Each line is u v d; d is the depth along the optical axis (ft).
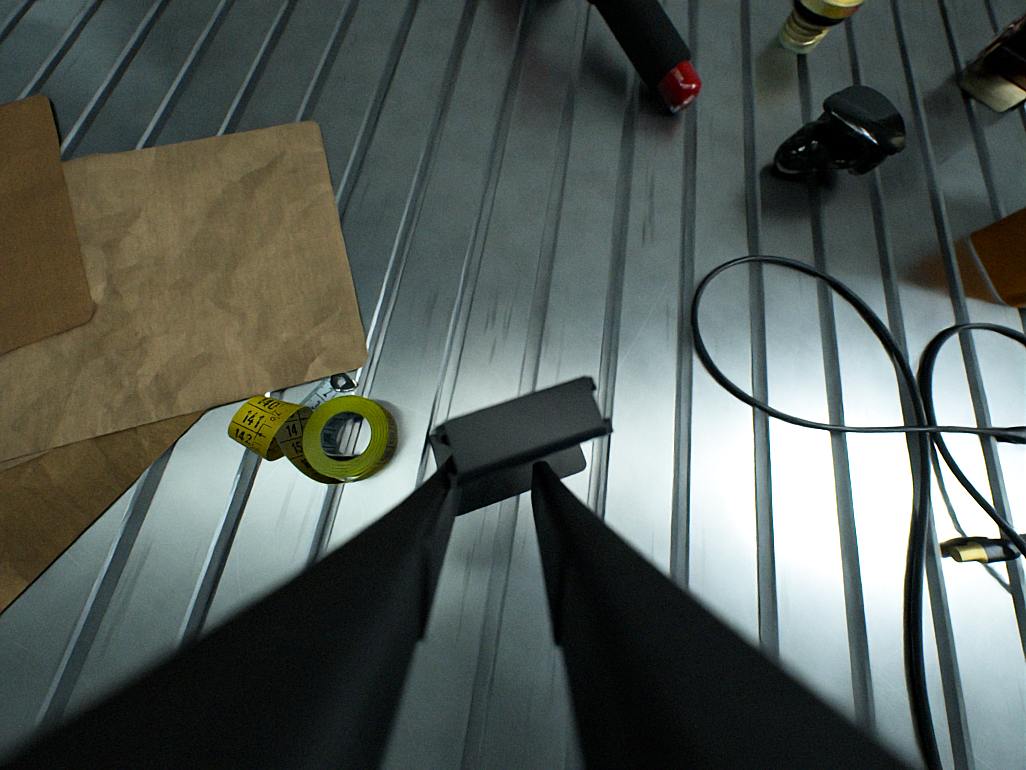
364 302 0.710
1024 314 0.795
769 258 0.773
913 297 0.780
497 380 0.681
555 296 0.736
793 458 0.669
